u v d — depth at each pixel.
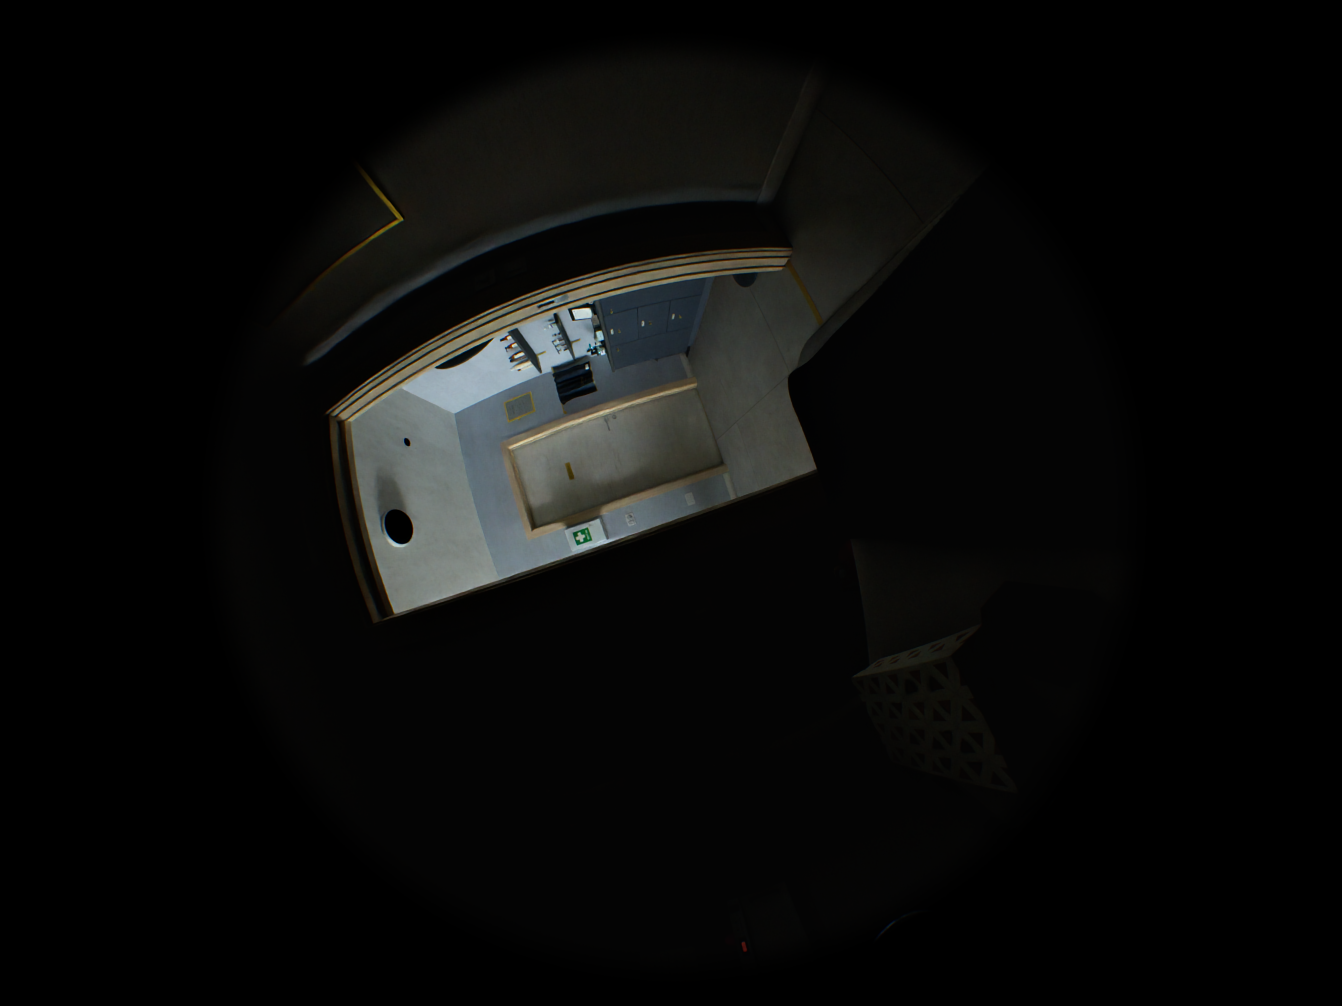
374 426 1.344
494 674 0.750
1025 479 0.110
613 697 0.792
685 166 0.574
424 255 0.539
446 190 0.384
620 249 0.761
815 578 0.826
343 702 0.654
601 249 0.767
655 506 2.716
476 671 0.742
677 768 0.703
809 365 0.309
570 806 0.655
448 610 0.720
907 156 0.278
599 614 0.786
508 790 0.747
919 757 0.199
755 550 0.832
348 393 0.653
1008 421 0.113
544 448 2.670
